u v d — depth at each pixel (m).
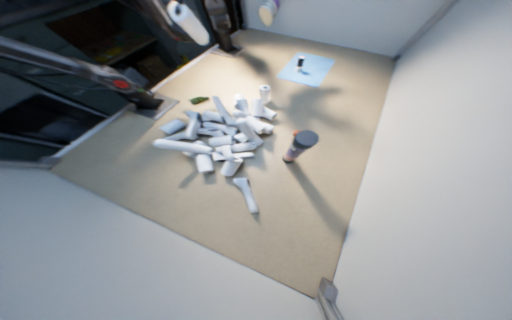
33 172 0.347
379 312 0.186
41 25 0.791
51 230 0.209
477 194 0.164
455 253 0.154
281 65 0.618
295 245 0.311
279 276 0.286
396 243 0.214
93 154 0.406
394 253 0.209
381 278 0.206
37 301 0.131
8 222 0.197
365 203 0.321
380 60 0.646
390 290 0.189
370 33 0.610
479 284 0.130
